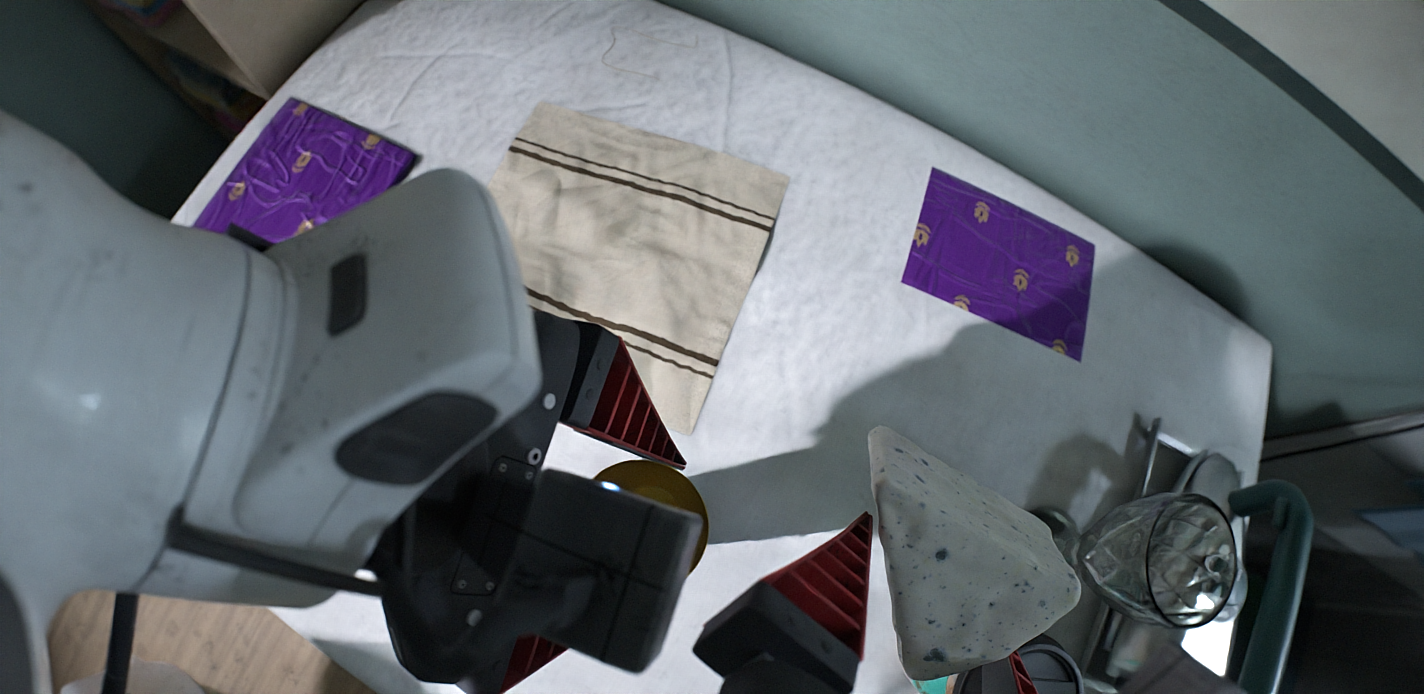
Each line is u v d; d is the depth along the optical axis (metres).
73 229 0.068
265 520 0.090
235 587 0.095
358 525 0.107
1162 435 0.457
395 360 0.096
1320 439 0.593
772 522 0.428
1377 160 0.303
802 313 0.482
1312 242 0.400
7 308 0.055
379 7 0.563
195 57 0.555
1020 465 0.454
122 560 0.075
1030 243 0.522
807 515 0.432
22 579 0.059
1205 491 0.405
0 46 0.520
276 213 0.468
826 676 0.141
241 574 0.094
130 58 0.732
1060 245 0.525
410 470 0.107
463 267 0.106
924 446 0.454
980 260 0.511
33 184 0.062
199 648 0.395
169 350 0.080
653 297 0.468
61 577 0.067
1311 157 0.342
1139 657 0.353
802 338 0.475
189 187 0.984
